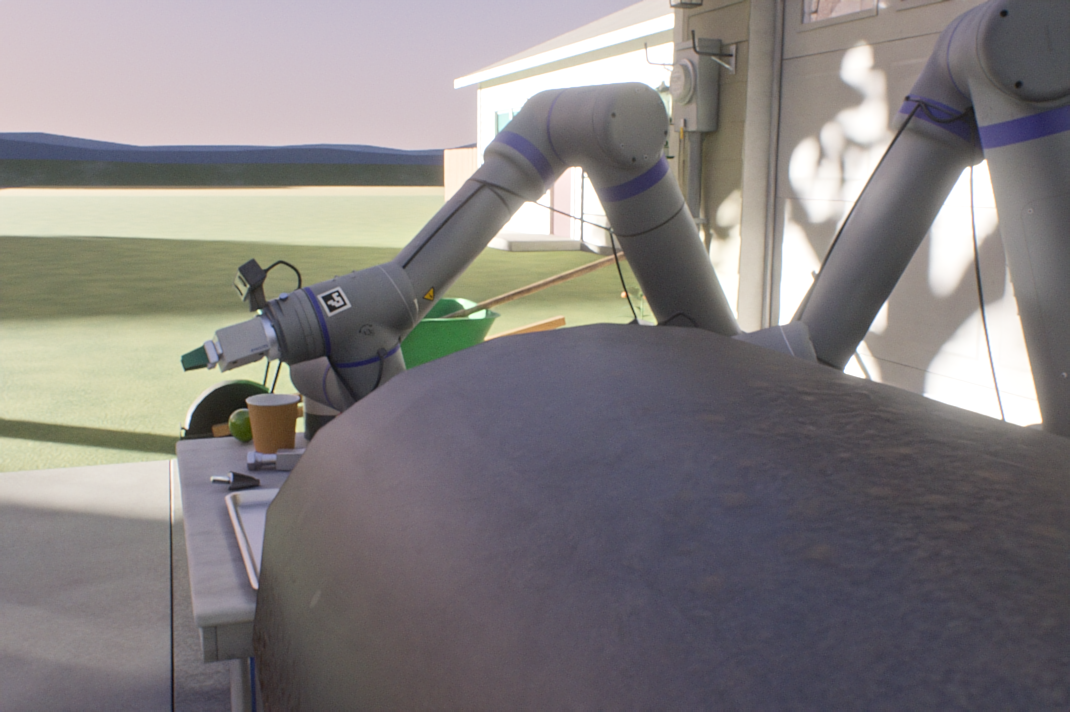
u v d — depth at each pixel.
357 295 1.447
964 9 3.206
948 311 3.330
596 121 1.630
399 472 0.538
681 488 0.399
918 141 1.368
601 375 0.570
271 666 0.590
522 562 0.392
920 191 1.369
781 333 1.297
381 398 0.663
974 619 0.273
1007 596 0.279
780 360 0.614
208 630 1.192
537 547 0.395
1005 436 0.436
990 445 0.413
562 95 1.723
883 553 0.316
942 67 1.343
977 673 0.253
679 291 1.789
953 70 1.301
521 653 0.342
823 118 3.913
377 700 0.392
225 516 1.497
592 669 0.315
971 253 3.224
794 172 4.109
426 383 0.646
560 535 0.394
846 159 3.792
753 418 0.464
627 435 0.467
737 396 0.503
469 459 0.503
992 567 0.297
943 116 1.340
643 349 0.628
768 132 4.229
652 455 0.438
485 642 0.359
